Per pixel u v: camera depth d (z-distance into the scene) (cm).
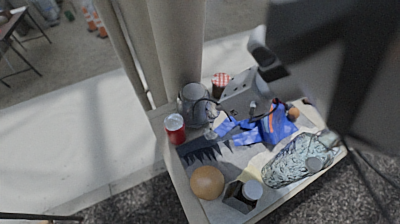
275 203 44.0
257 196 30.0
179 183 48.8
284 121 60.8
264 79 21.9
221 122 62.1
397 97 8.0
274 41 9.9
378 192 118.2
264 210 43.0
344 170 131.0
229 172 50.2
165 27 40.6
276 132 53.3
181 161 53.1
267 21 10.6
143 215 117.6
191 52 48.7
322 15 6.8
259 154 53.4
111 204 122.5
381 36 5.3
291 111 58.6
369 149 11.9
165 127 49.1
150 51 79.6
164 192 127.8
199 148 55.7
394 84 7.6
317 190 122.4
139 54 82.9
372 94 8.4
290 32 8.5
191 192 47.0
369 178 125.4
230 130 59.7
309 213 113.2
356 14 5.6
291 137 56.7
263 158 52.5
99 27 286.6
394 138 9.9
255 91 24.1
